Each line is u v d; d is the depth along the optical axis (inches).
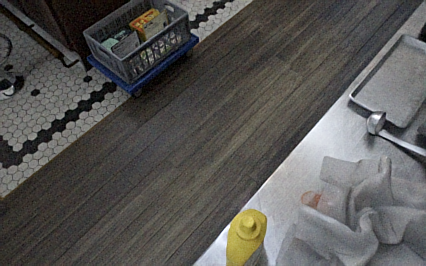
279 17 95.07
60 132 76.24
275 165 70.28
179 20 76.32
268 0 99.23
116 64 73.14
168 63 79.89
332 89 80.66
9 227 64.78
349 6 96.74
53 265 60.78
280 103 78.87
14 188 69.10
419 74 35.48
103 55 75.66
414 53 37.11
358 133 31.88
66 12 72.84
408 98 33.85
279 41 89.90
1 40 93.23
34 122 77.93
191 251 61.44
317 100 79.03
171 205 66.24
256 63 85.87
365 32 90.82
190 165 70.83
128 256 61.27
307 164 30.29
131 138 74.84
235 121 76.50
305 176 29.67
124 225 64.36
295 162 30.43
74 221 65.05
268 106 78.50
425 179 29.21
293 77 83.03
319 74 83.30
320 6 97.10
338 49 87.70
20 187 69.23
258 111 77.81
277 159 71.02
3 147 74.53
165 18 82.57
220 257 26.21
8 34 94.49
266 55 87.28
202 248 61.67
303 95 79.93
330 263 25.75
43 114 79.10
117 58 69.90
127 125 76.74
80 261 61.04
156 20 80.60
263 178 68.78
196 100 80.05
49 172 70.89
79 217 65.45
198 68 85.52
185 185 68.43
